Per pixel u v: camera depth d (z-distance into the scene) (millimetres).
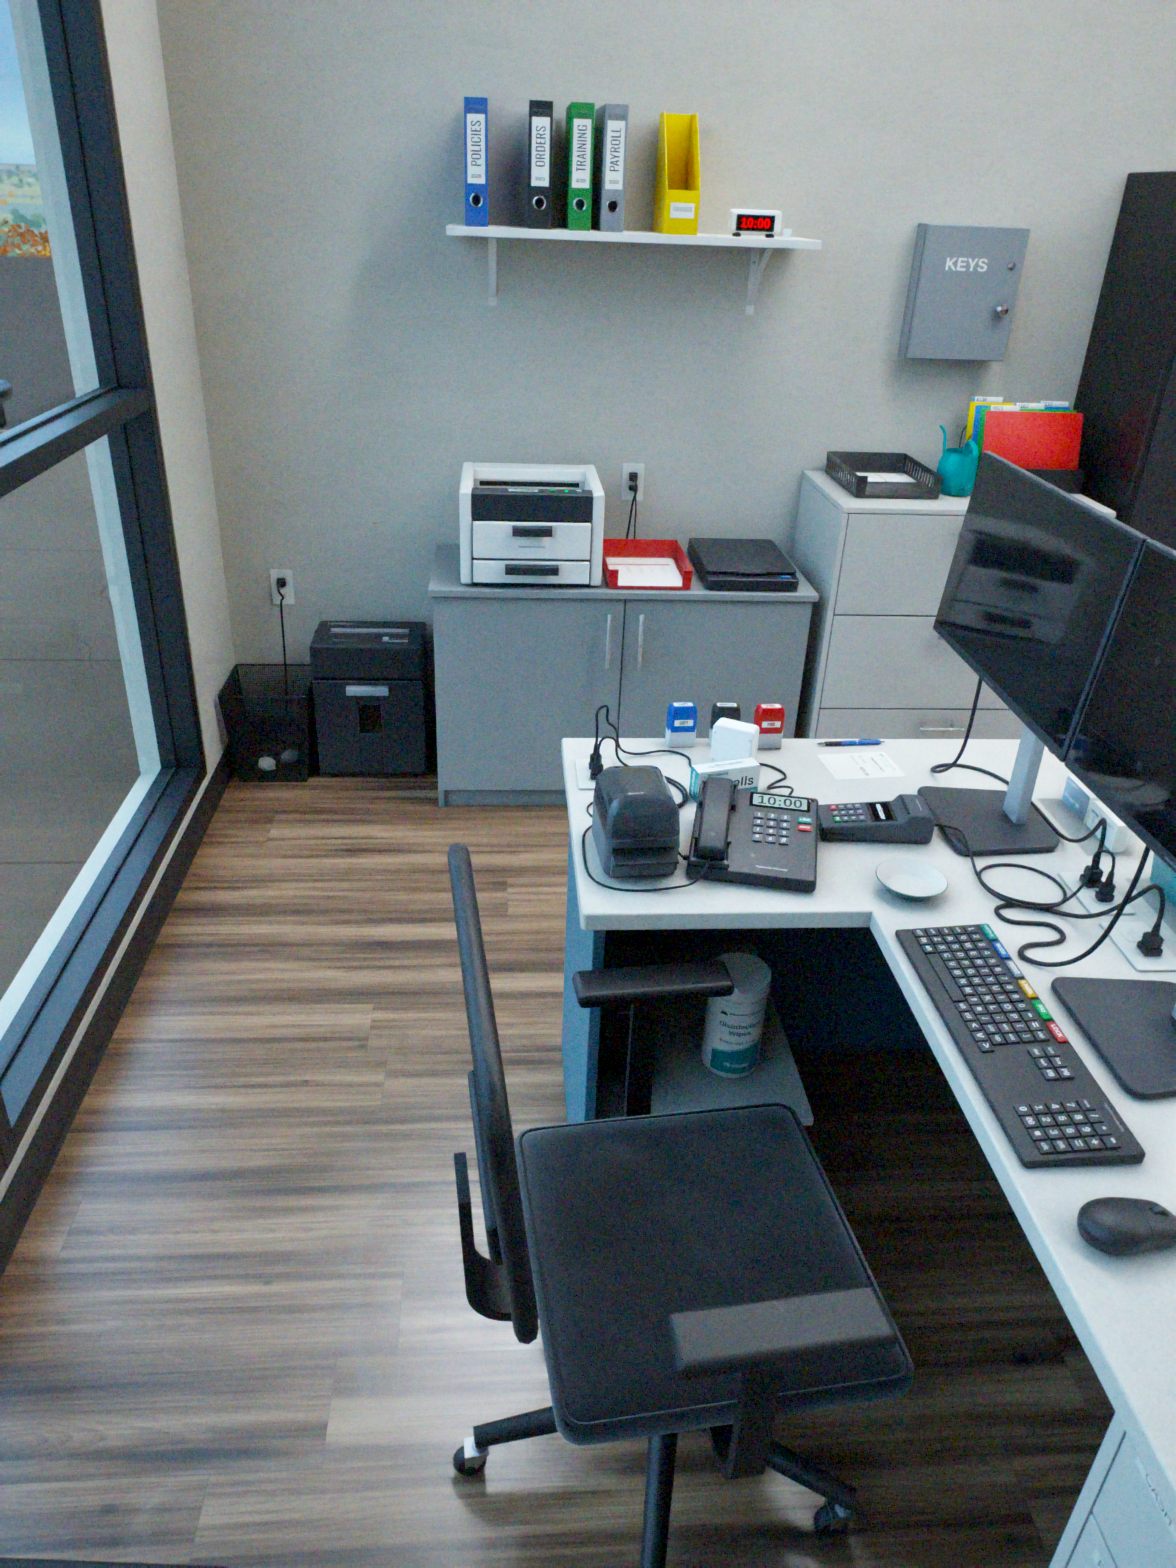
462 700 3255
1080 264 3258
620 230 2896
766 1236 1491
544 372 3296
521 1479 1646
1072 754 1512
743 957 1951
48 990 2327
